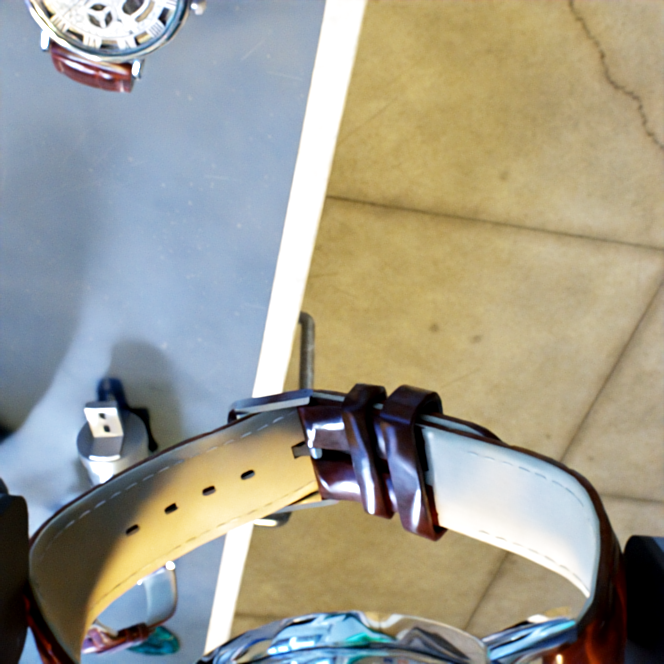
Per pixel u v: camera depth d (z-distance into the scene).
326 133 0.294
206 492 0.135
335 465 0.136
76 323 0.352
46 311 0.348
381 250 1.036
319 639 0.082
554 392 1.196
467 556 1.463
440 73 0.885
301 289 0.340
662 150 0.943
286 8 0.265
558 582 1.514
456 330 1.120
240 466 0.135
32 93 0.285
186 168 0.303
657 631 0.099
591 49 0.867
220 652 0.086
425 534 0.131
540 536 0.119
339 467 0.136
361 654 0.080
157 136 0.295
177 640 0.520
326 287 1.074
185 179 0.306
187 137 0.295
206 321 0.351
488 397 1.203
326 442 0.134
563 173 0.963
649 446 1.270
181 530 0.135
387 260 1.045
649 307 1.093
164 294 0.342
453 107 0.910
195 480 0.133
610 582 0.096
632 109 0.910
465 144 0.939
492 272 1.056
